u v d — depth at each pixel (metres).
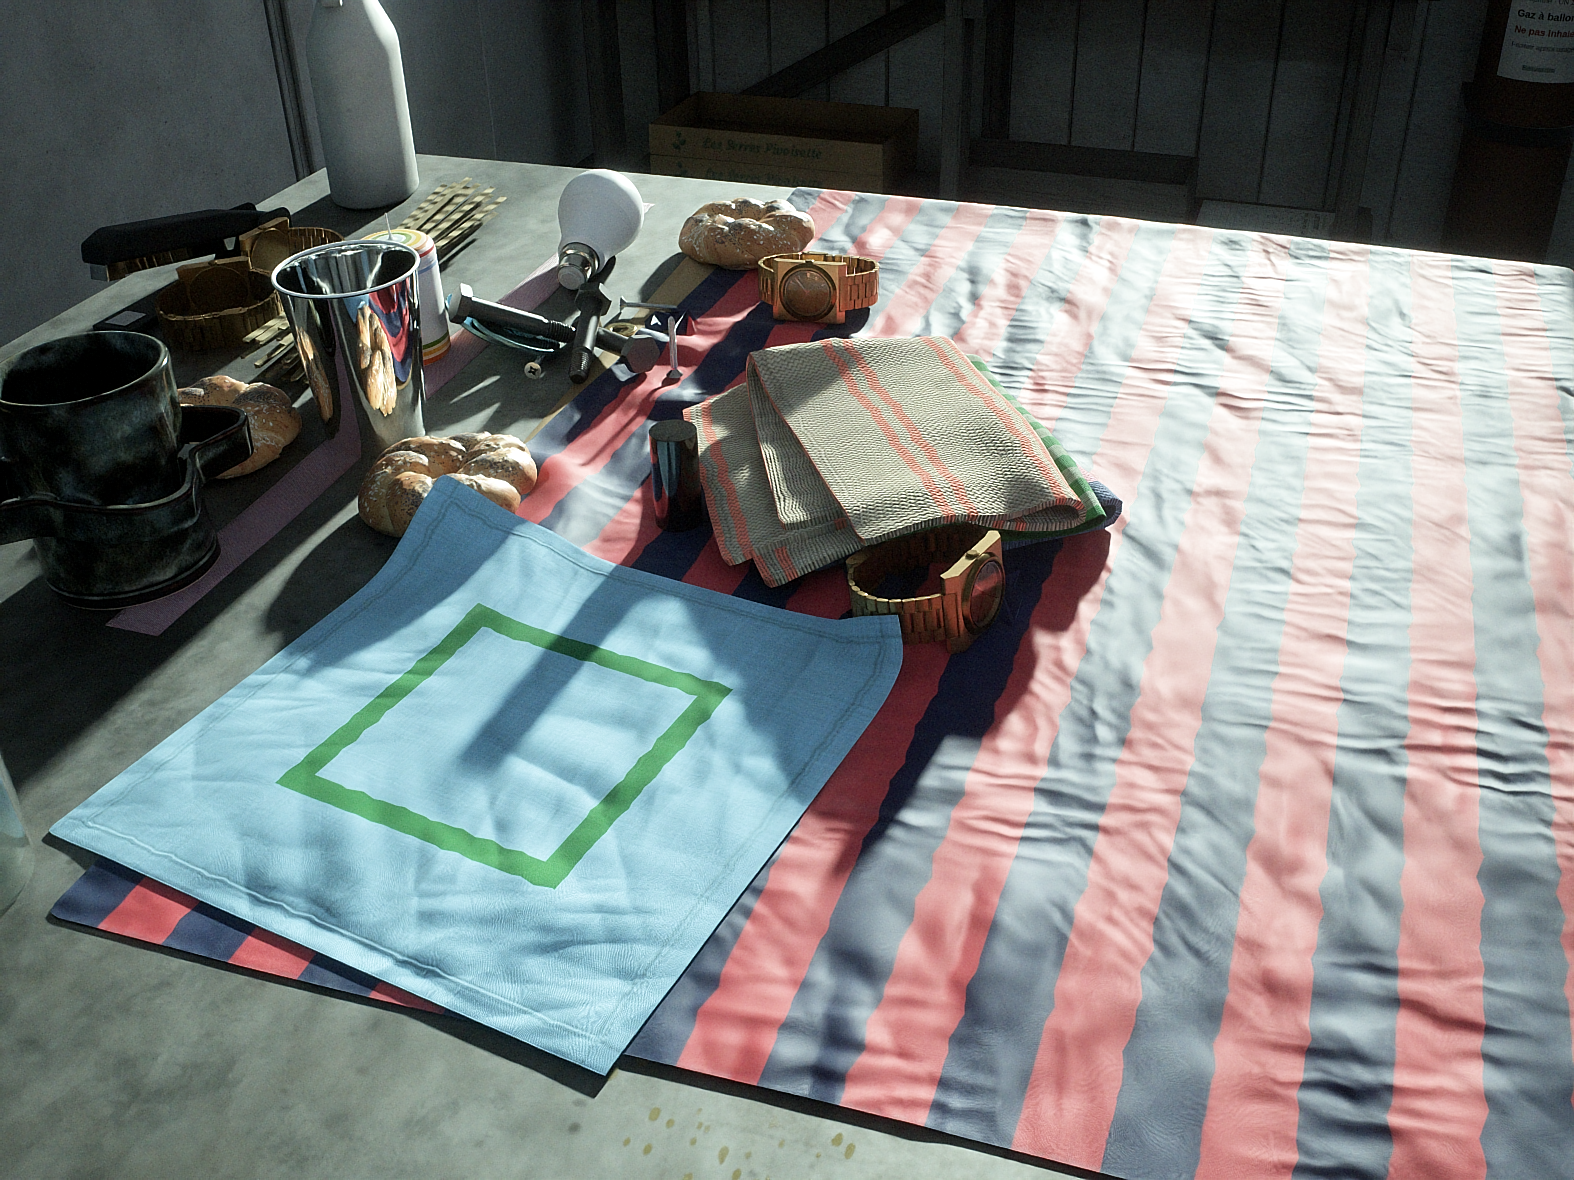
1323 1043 0.489
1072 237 1.095
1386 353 0.924
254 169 2.432
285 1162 0.458
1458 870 0.553
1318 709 0.634
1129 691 0.647
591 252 1.025
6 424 0.662
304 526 0.776
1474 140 2.879
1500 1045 0.486
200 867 0.565
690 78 3.573
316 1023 0.504
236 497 0.802
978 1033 0.496
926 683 0.654
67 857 0.573
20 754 0.625
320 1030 0.502
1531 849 0.561
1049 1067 0.484
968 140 3.005
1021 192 3.077
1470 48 2.991
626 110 3.670
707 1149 0.461
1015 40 3.282
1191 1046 0.489
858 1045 0.492
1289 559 0.731
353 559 0.748
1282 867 0.557
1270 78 3.150
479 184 1.126
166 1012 0.508
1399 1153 0.453
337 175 1.162
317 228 1.064
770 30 3.462
